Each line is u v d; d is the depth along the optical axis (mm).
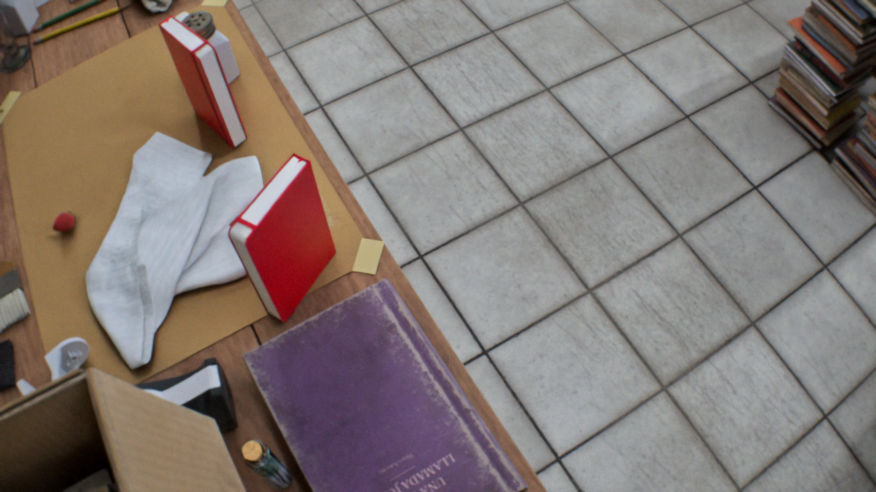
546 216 1705
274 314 643
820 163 1778
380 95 1932
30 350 638
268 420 601
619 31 2056
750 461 1365
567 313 1567
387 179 1776
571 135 1838
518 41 2035
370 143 1841
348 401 571
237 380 621
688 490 1342
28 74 861
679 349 1510
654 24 2074
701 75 1954
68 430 396
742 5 2134
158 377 623
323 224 640
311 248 637
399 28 2080
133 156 746
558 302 1582
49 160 770
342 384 579
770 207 1704
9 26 893
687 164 1780
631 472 1370
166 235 677
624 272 1617
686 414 1430
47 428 383
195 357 634
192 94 750
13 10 868
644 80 1943
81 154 772
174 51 695
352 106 1913
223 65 792
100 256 668
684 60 1988
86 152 773
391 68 1987
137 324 641
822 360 1476
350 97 1932
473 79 1954
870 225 1667
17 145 788
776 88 1929
